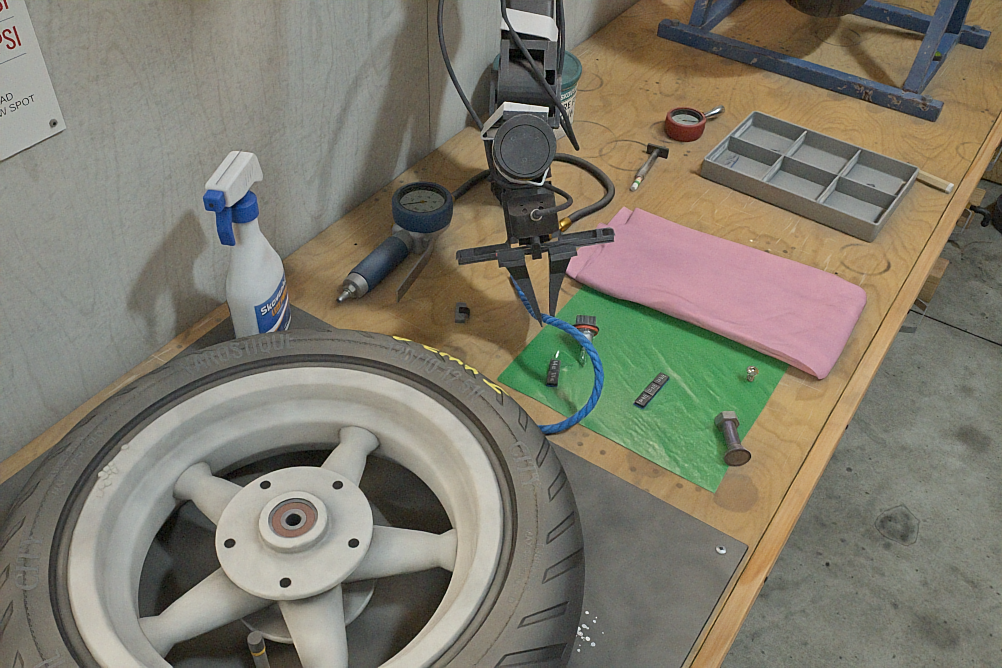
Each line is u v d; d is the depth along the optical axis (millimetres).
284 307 1029
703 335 1080
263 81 1008
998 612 1826
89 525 730
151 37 864
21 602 670
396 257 1128
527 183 966
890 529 1959
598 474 921
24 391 908
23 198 820
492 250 1011
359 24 1102
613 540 866
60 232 867
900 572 1884
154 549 843
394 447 855
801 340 1060
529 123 915
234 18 938
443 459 822
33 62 772
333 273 1141
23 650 645
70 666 640
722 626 813
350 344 874
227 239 908
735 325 1064
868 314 1118
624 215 1233
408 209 1145
